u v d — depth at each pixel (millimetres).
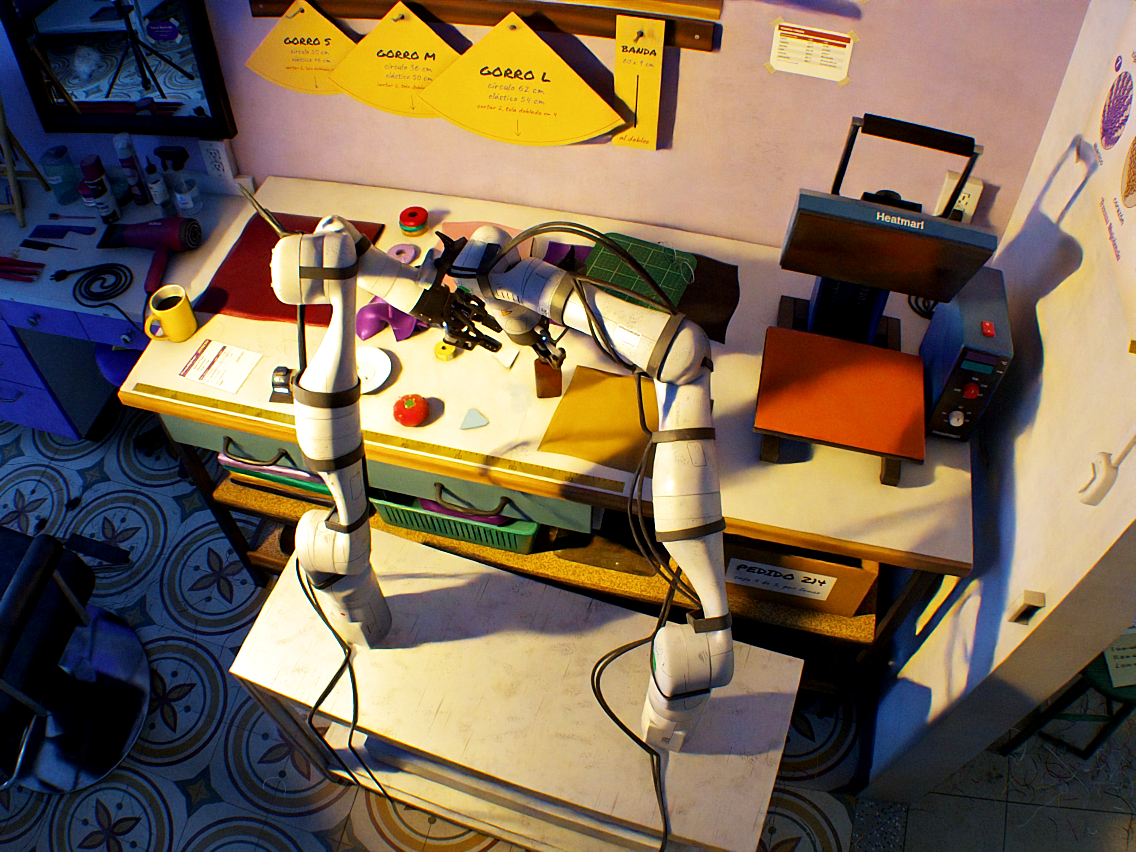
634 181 1869
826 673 2052
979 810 1971
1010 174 1593
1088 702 2126
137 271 1985
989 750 2066
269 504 1978
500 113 1722
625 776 1369
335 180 2061
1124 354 1065
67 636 1819
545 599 1562
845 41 1479
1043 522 1272
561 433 1585
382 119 1883
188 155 1993
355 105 1866
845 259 1366
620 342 1172
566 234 1910
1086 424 1167
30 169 2125
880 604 1845
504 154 1891
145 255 2020
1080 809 1947
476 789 1817
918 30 1417
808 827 1972
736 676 1471
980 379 1416
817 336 1583
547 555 1903
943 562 1421
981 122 1524
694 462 1167
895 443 1438
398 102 1773
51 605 1779
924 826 1957
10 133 1990
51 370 2361
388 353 1703
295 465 1713
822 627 1794
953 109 1522
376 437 1581
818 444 1571
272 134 1982
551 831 1843
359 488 1249
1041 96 1436
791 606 1824
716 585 1163
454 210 1964
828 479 1525
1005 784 2007
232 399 1637
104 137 2091
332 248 1081
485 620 1537
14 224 2134
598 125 1692
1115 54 1142
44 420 2523
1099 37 1213
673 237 1906
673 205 1895
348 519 1240
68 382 2454
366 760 1936
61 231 2092
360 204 1984
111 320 1983
